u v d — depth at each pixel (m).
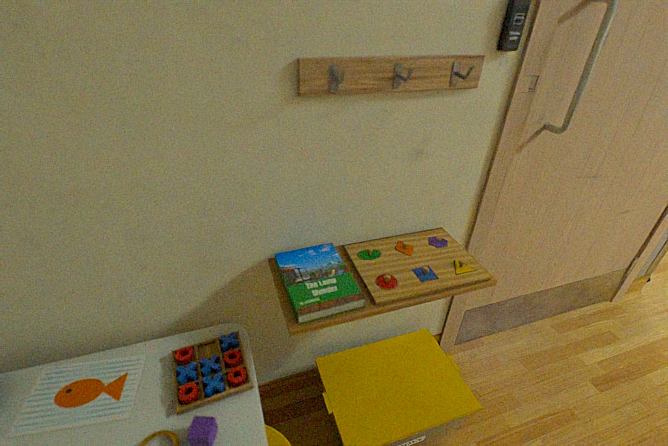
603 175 1.177
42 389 0.741
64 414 0.700
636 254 1.544
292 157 0.783
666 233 1.530
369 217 0.944
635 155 1.177
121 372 0.779
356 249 0.931
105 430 0.679
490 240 1.162
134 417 0.701
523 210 1.137
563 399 1.273
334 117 0.766
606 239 1.395
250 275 0.915
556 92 0.930
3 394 0.730
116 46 0.581
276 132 0.742
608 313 1.628
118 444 0.659
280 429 1.153
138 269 0.803
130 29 0.575
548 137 1.005
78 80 0.588
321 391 1.264
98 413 0.704
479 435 1.159
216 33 0.616
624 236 1.428
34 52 0.552
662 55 0.983
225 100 0.677
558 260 1.360
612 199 1.266
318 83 0.702
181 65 0.624
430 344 1.169
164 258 0.810
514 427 1.184
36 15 0.531
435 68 0.766
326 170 0.828
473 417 1.208
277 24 0.640
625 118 1.068
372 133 0.817
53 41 0.552
